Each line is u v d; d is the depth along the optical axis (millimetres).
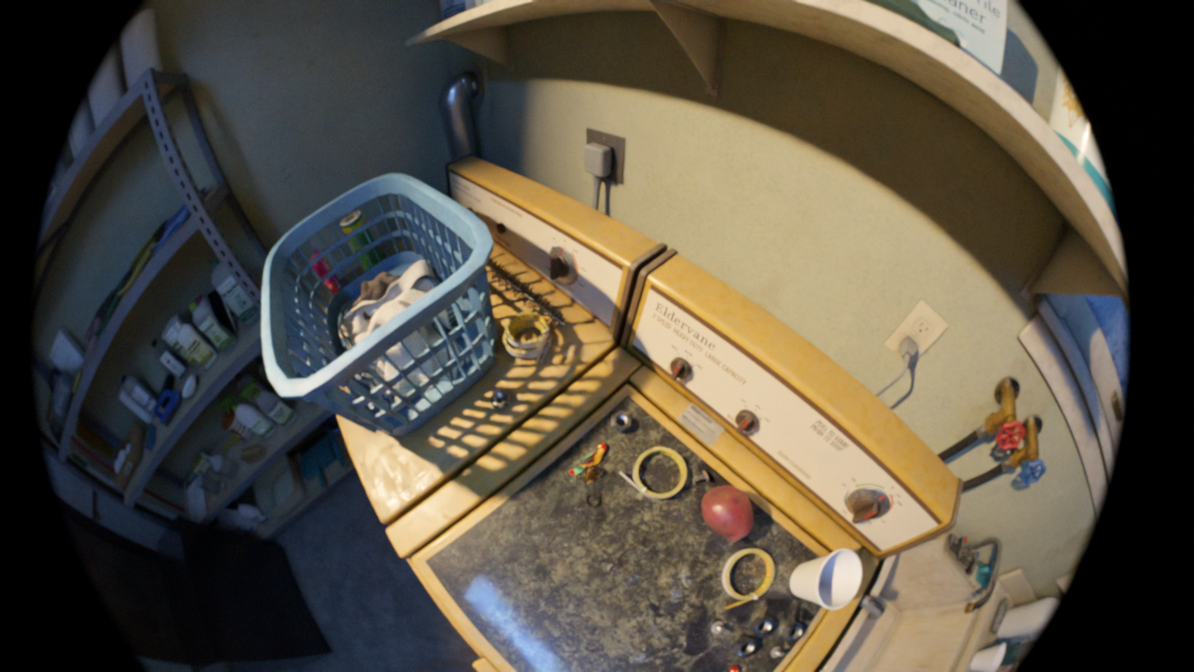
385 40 616
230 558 544
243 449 761
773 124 354
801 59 252
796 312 517
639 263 498
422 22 648
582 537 401
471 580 356
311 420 918
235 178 521
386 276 643
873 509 279
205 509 576
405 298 567
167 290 438
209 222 371
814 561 297
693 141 481
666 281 477
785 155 372
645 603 334
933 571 277
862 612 275
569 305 677
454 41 513
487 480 458
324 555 990
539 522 416
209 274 582
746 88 345
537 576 365
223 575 438
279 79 449
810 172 356
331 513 1136
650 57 417
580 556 383
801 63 256
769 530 379
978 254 180
